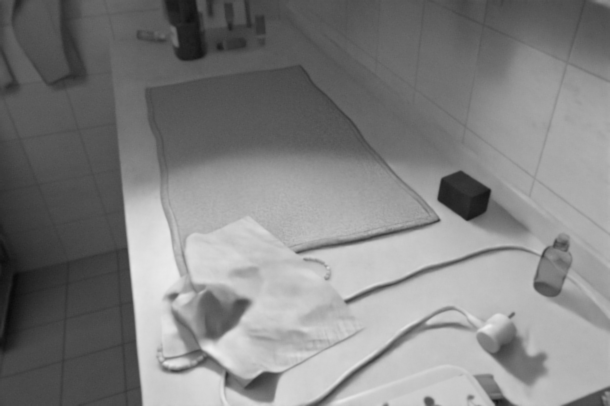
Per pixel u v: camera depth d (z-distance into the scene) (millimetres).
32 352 1776
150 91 1360
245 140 1129
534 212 833
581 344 664
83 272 2106
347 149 1087
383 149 1093
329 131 1157
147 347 672
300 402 602
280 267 783
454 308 694
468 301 729
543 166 812
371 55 1323
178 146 1110
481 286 753
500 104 880
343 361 648
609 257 725
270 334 675
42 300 1979
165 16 1751
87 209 2064
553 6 726
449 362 644
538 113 798
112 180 2033
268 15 1893
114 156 1982
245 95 1331
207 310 682
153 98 1322
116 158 1989
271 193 956
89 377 1688
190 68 1510
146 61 1565
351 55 1436
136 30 1761
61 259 2147
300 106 1270
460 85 979
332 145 1104
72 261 2163
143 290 758
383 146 1104
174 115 1239
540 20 754
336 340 674
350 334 682
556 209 805
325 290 738
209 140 1132
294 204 926
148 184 995
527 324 693
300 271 779
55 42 1668
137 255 823
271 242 835
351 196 944
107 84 1825
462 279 766
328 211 906
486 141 939
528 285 753
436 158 1059
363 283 762
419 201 925
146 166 1052
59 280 2069
